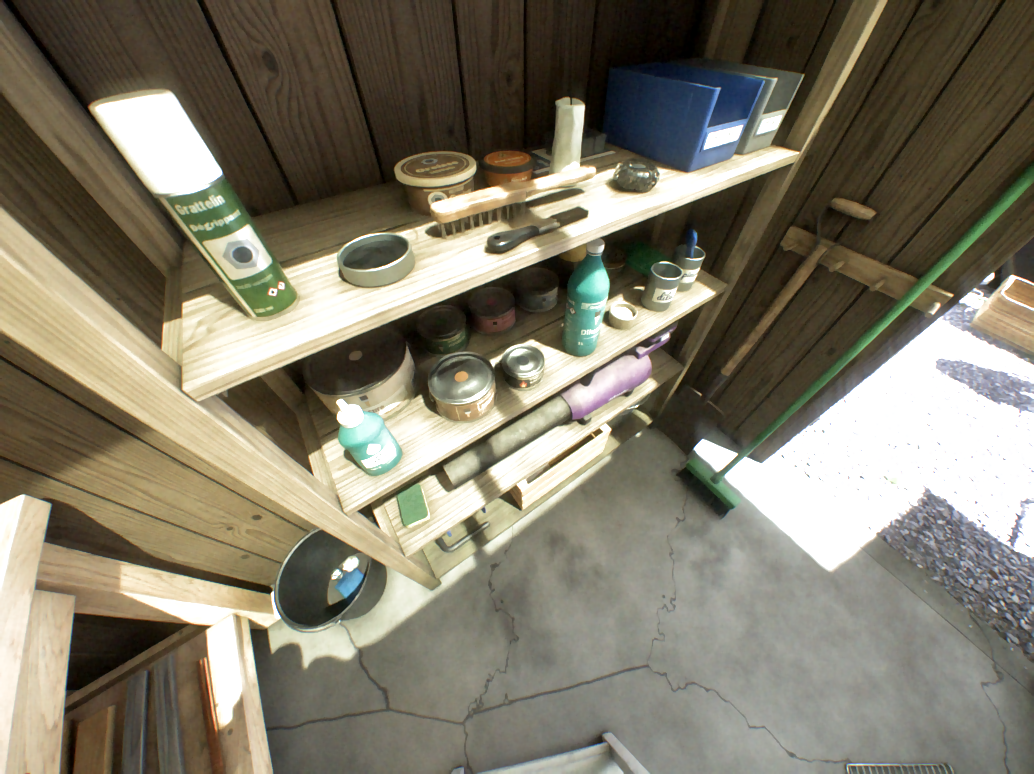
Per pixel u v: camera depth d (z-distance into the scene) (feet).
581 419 3.423
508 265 1.350
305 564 3.456
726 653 3.375
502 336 2.637
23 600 1.459
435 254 1.367
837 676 3.223
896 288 2.693
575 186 1.812
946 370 5.895
